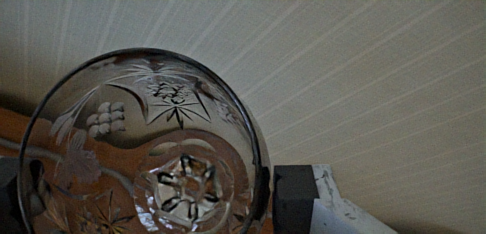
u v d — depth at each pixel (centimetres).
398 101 25.8
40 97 34.2
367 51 21.5
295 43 22.0
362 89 25.2
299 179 9.4
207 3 19.9
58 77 30.0
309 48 22.2
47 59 27.5
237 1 19.5
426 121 27.7
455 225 56.5
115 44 24.6
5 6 22.0
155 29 22.6
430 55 20.7
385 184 42.2
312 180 9.4
